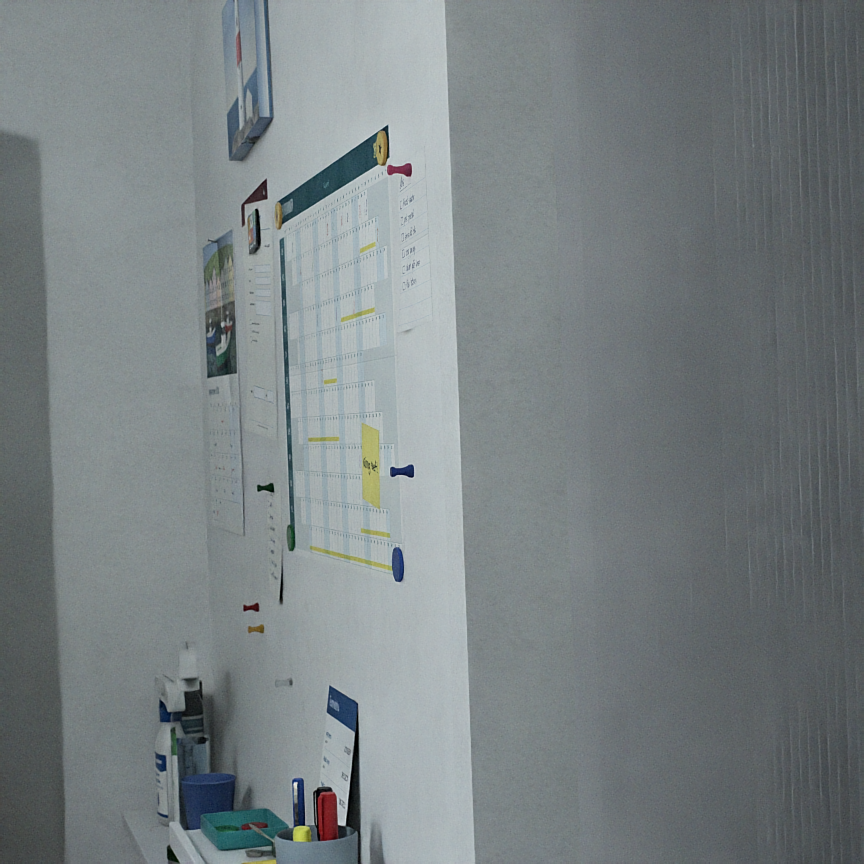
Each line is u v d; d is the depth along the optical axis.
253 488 2.634
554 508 1.625
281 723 2.488
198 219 3.055
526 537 1.619
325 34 2.067
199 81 2.989
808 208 1.108
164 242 3.079
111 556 3.060
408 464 1.781
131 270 3.067
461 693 1.630
